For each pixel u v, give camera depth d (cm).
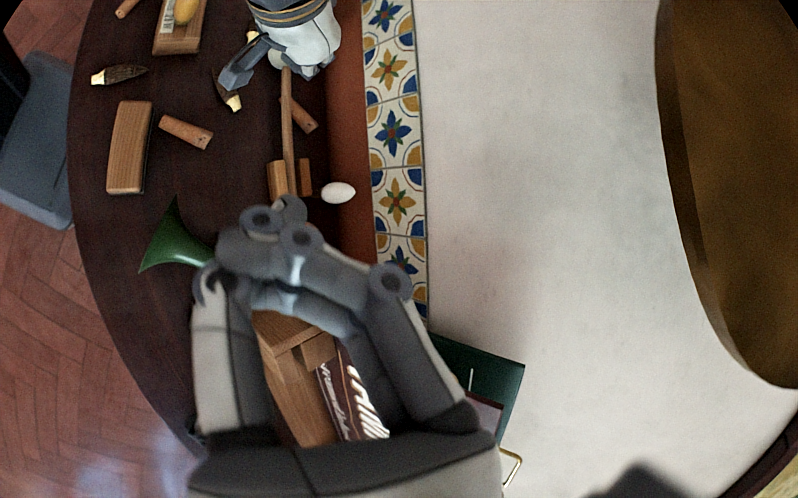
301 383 45.4
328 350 34.1
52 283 34.4
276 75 30.8
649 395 19.5
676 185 8.3
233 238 7.0
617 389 22.5
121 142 15.0
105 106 13.1
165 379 25.5
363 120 36.0
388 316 8.0
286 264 8.0
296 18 11.1
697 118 5.5
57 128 19.0
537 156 22.9
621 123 16.0
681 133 6.6
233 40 23.3
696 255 8.0
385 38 27.9
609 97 15.8
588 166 19.8
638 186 16.9
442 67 25.5
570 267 24.1
